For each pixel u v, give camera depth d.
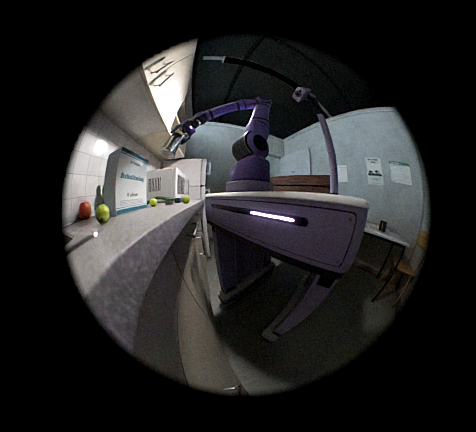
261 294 0.745
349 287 0.467
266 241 0.202
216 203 0.349
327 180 0.405
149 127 0.234
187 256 0.298
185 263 0.257
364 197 0.679
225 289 0.572
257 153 0.301
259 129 0.299
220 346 0.146
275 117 1.839
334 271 0.101
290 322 0.187
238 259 0.654
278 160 2.455
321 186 0.444
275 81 0.545
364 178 0.621
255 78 0.529
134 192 0.173
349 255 0.085
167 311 0.066
